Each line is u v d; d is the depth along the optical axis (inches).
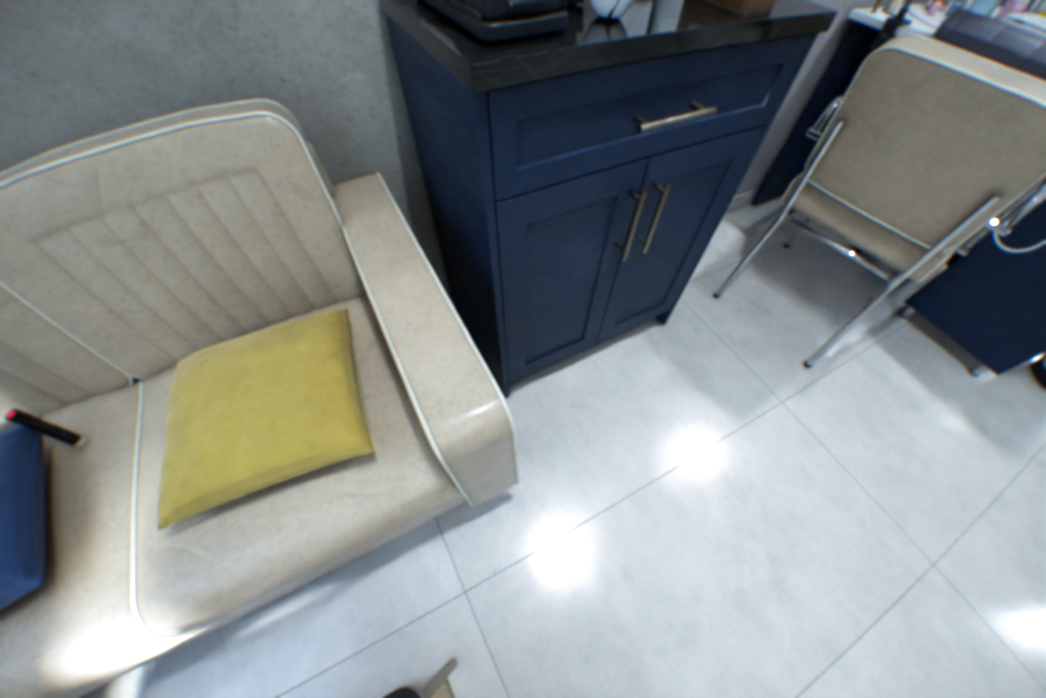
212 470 20.88
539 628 34.36
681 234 36.70
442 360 22.32
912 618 34.62
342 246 29.33
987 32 34.89
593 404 46.81
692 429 45.17
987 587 35.90
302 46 24.22
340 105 28.12
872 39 47.46
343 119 28.98
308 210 26.27
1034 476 42.14
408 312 24.10
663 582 36.48
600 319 42.19
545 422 45.45
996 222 30.95
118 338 25.55
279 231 26.26
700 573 36.91
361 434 23.33
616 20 19.62
